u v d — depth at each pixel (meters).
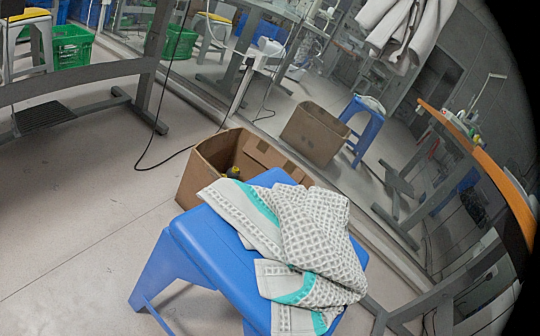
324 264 0.261
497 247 0.359
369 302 0.779
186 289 0.684
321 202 0.351
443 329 0.443
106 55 1.701
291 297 0.254
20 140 0.834
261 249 0.300
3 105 0.565
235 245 0.310
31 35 1.022
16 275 0.504
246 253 0.306
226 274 0.276
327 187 1.136
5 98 0.558
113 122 1.119
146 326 0.564
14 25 0.727
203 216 0.327
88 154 0.923
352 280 0.256
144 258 0.710
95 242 0.686
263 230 0.323
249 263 0.295
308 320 0.254
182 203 0.881
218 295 0.701
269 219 0.344
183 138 1.203
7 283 0.475
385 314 0.722
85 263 0.626
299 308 0.264
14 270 0.511
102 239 0.702
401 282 0.973
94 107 1.043
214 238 0.307
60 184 0.777
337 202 0.359
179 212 0.881
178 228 0.305
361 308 0.800
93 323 0.516
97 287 0.592
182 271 0.325
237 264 0.290
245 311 0.257
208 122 1.389
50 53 1.022
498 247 0.356
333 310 0.259
